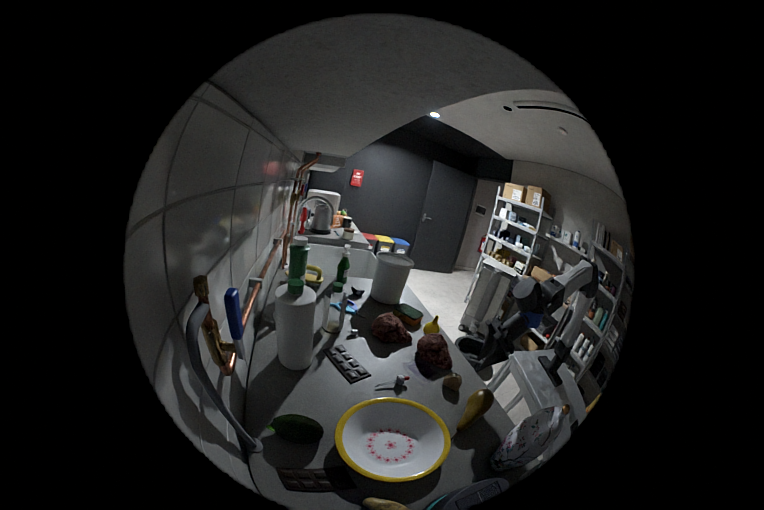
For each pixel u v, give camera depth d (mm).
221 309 265
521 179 2606
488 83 78
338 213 2489
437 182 3632
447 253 4256
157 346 68
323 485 169
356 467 210
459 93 114
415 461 256
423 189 4011
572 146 968
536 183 2307
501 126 1731
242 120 182
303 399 373
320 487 163
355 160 3476
